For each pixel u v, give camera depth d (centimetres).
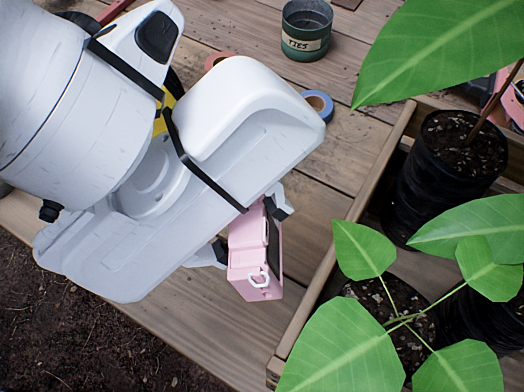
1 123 17.2
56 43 18.5
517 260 24.3
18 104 17.5
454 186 39.5
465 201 41.4
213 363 50.1
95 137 19.8
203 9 81.4
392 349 22.2
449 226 26.3
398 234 51.3
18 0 17.6
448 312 42.1
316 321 23.1
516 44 19.5
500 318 33.6
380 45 20.0
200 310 53.2
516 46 19.5
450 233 26.3
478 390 24.3
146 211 25.4
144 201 26.0
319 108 68.6
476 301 36.4
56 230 26.9
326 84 71.1
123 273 29.6
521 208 25.4
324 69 72.8
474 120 42.0
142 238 28.4
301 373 22.8
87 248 27.0
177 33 24.4
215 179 27.0
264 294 33.3
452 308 41.2
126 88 21.0
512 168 46.6
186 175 25.0
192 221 28.5
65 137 19.0
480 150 39.4
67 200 21.6
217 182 27.0
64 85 18.4
